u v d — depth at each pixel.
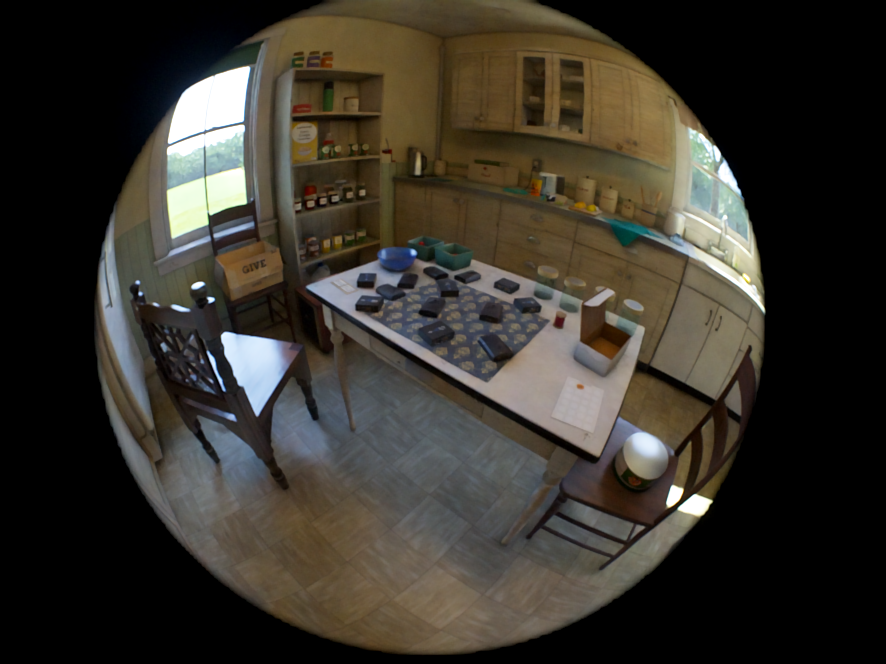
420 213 2.667
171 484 0.934
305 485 1.156
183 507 0.854
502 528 1.034
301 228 2.213
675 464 0.740
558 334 0.857
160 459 1.030
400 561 0.906
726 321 1.241
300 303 1.911
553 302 1.023
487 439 1.440
